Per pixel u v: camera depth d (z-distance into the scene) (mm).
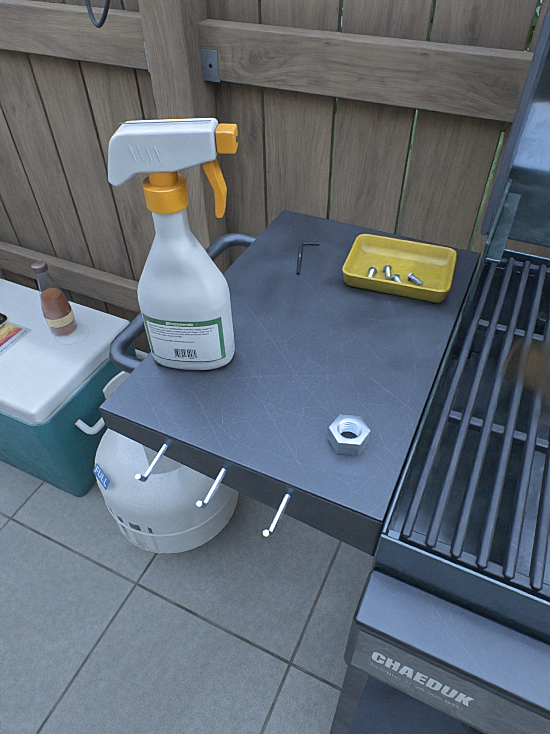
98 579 1243
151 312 460
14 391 1155
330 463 430
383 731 932
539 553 372
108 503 1115
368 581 403
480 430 458
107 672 1103
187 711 1051
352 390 487
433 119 889
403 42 811
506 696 352
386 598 392
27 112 1277
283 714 1046
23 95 1247
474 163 907
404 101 852
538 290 587
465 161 911
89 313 1344
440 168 937
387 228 1061
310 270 624
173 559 1275
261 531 1324
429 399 473
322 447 442
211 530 1180
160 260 427
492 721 391
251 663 1111
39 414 1126
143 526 1098
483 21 772
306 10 863
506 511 580
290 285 603
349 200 1057
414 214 1016
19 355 1237
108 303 1656
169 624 1169
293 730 1027
